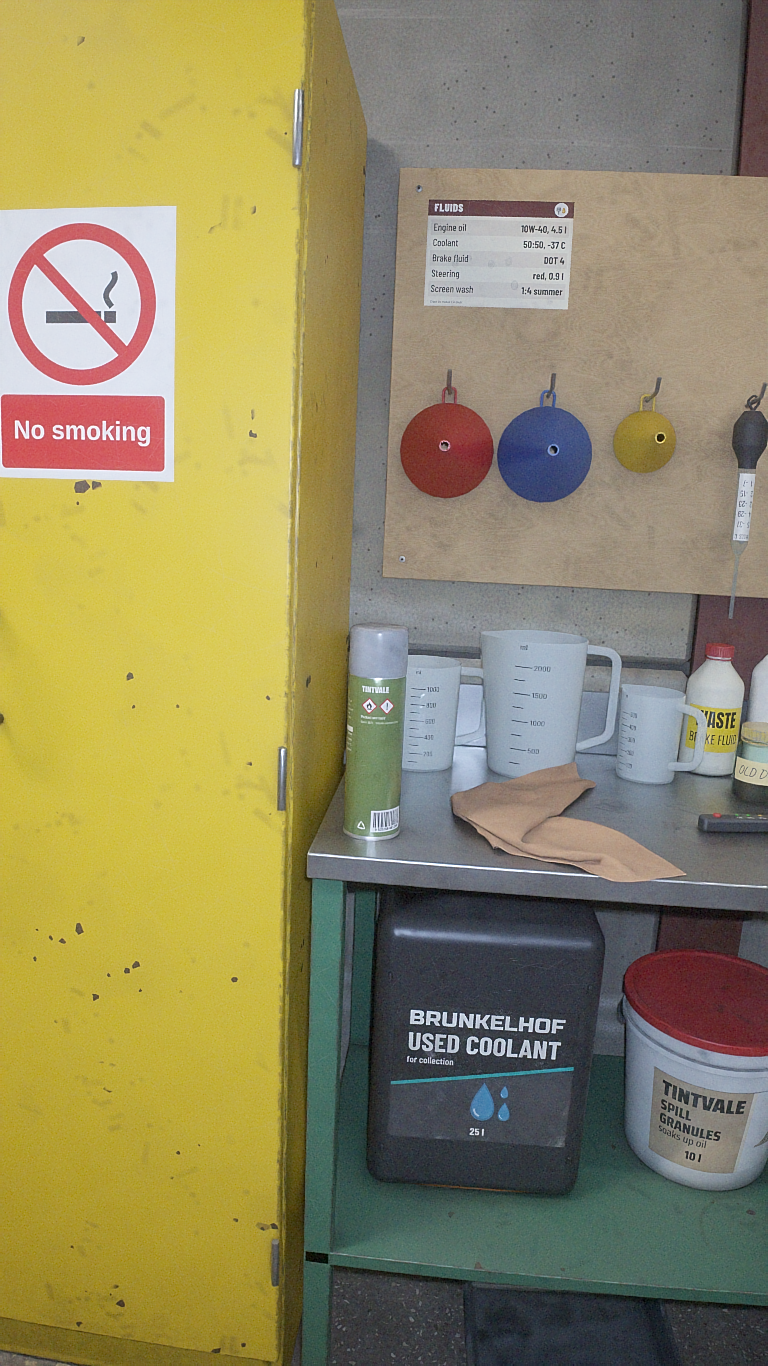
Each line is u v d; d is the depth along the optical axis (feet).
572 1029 3.514
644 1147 3.920
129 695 3.050
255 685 2.993
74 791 3.145
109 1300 3.613
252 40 2.587
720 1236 3.514
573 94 3.906
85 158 2.709
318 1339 3.490
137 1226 3.512
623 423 4.061
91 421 2.873
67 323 2.817
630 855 3.095
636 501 4.171
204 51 2.608
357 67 3.980
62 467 2.914
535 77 3.908
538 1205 3.678
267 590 2.924
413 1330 4.134
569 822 3.304
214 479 2.870
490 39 3.895
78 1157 3.472
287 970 3.284
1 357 2.862
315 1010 3.176
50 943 3.282
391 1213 3.610
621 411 4.097
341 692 4.330
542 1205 3.678
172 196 2.705
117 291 2.780
